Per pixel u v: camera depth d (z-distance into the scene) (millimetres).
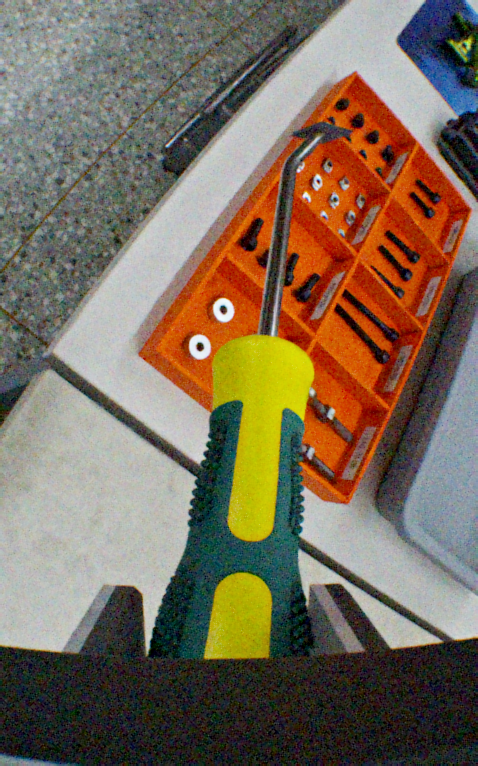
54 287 1014
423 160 391
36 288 996
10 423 231
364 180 360
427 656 63
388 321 371
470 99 464
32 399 235
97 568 245
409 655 64
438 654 63
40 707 52
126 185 1098
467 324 361
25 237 987
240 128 324
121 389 278
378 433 336
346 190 360
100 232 1066
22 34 977
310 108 355
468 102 461
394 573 369
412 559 379
